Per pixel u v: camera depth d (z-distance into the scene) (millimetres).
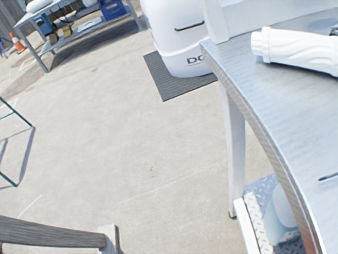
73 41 3419
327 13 299
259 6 344
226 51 373
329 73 223
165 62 1665
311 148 185
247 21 369
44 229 665
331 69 202
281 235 456
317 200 147
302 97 232
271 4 336
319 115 200
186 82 1615
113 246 986
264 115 250
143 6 1481
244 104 296
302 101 228
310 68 238
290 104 237
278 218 450
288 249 492
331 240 110
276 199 469
